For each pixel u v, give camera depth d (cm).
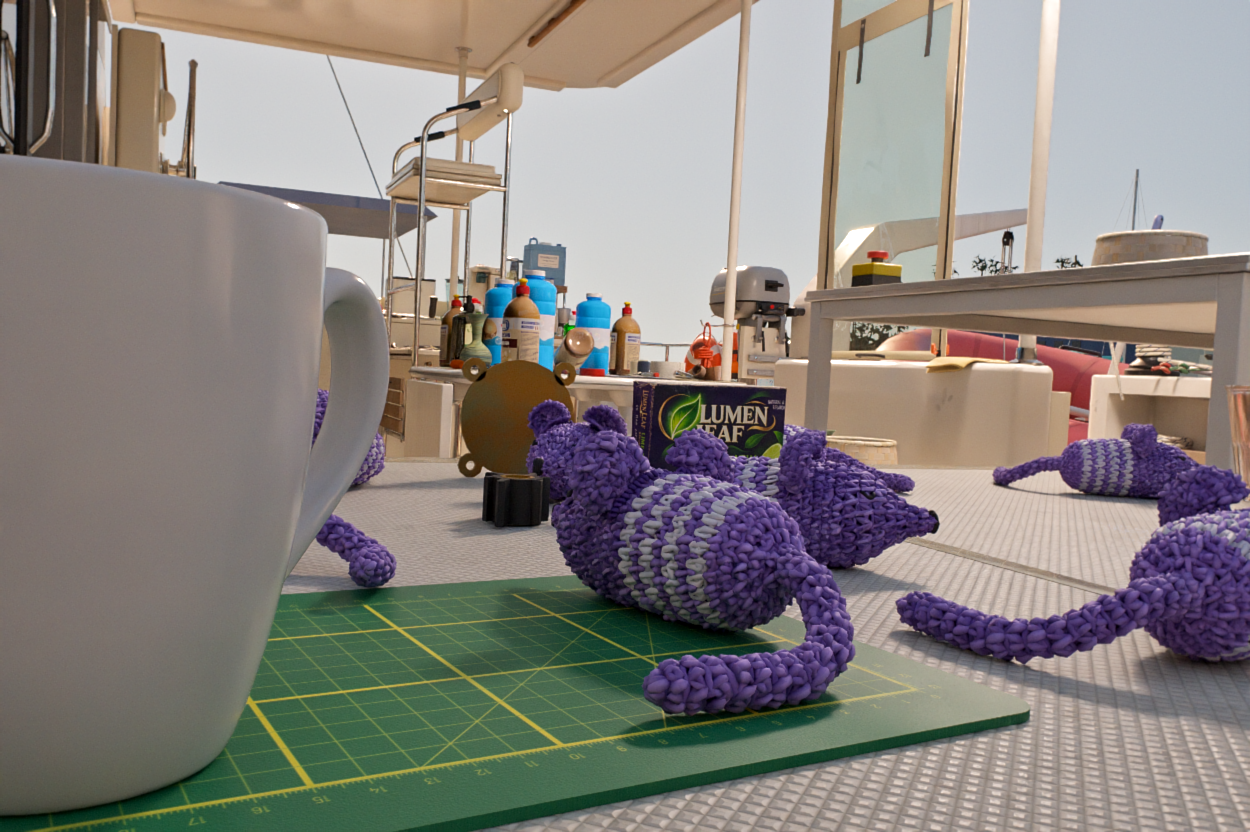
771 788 20.3
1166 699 27.6
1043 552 51.6
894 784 20.8
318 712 22.5
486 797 18.5
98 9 364.9
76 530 15.8
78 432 15.6
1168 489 35.8
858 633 33.1
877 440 274.2
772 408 60.3
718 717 23.5
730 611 29.5
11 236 15.0
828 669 24.5
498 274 632.7
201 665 17.7
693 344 635.6
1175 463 79.8
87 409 15.6
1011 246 540.2
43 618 15.9
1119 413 332.5
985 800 20.2
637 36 471.4
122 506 16.0
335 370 25.6
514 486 50.9
